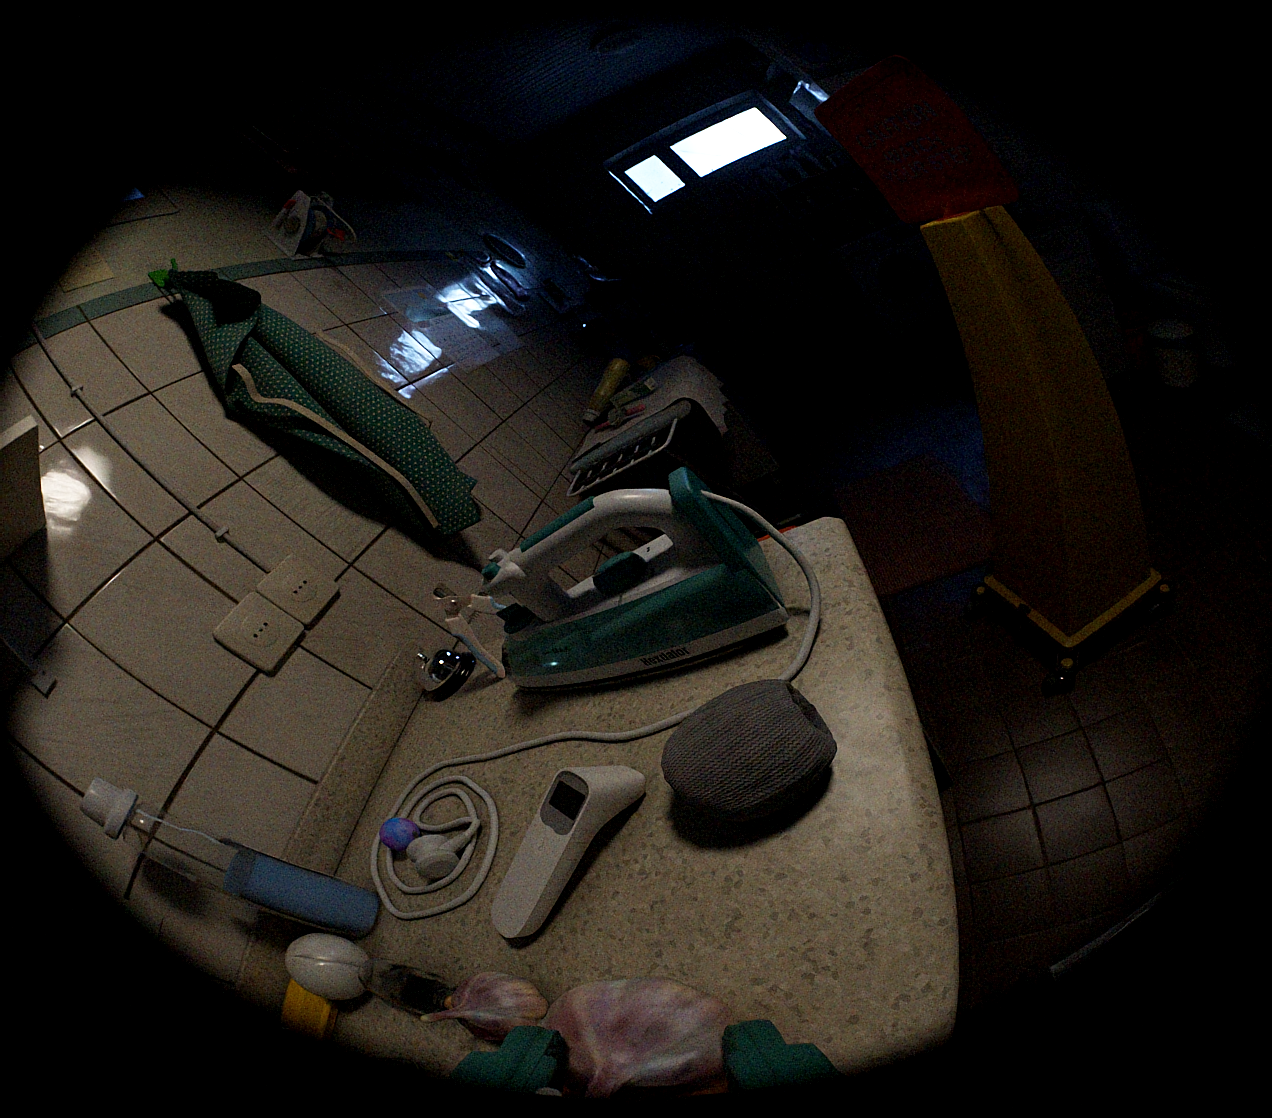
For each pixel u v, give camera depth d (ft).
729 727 0.669
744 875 0.599
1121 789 1.683
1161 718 1.786
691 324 9.332
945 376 6.603
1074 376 1.521
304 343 1.766
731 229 8.496
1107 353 3.586
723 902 0.573
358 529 2.047
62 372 0.915
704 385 3.856
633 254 9.226
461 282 4.047
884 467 5.827
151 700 1.007
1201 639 1.857
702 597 1.225
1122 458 1.720
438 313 3.443
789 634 0.981
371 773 1.480
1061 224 2.679
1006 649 3.032
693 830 0.723
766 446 6.885
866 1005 0.314
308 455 1.966
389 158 2.978
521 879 0.708
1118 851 1.386
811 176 6.732
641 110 6.416
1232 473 2.186
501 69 3.438
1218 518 2.172
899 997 0.302
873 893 0.467
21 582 0.720
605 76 4.792
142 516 1.205
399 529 2.251
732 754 0.634
